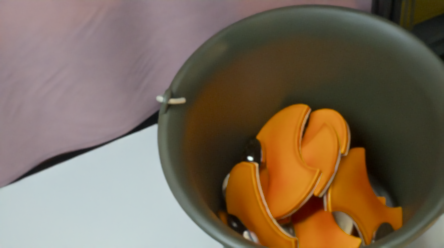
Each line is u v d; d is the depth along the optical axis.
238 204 1.157
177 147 1.035
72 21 1.110
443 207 0.962
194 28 1.218
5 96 1.170
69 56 1.154
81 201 1.268
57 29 1.111
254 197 1.122
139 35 1.200
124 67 1.222
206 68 1.089
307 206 1.161
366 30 1.099
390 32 1.087
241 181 1.140
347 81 1.164
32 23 1.091
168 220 1.244
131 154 1.301
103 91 1.231
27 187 1.285
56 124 1.255
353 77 1.154
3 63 1.128
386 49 1.095
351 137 1.234
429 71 1.061
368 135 1.212
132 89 1.264
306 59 1.149
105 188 1.276
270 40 1.118
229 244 0.959
